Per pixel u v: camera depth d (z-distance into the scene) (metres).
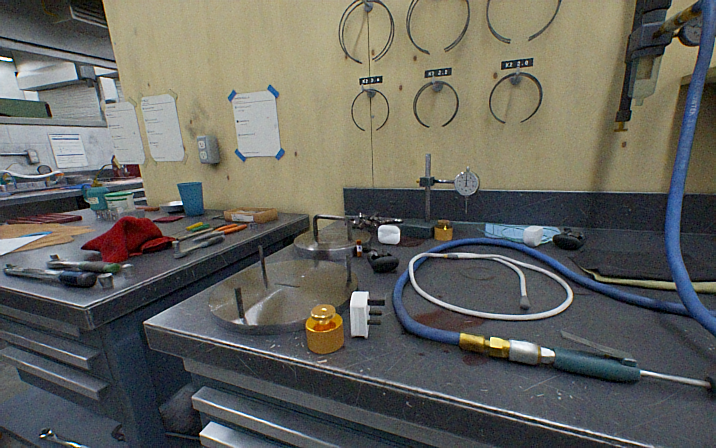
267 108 1.088
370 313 0.416
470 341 0.353
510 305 0.461
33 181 2.534
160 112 1.268
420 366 0.343
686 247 0.668
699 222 0.741
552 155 0.821
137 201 2.648
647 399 0.289
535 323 0.414
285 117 1.073
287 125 1.078
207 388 0.490
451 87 0.830
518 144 0.843
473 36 0.817
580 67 0.754
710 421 0.265
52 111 10.684
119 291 0.557
